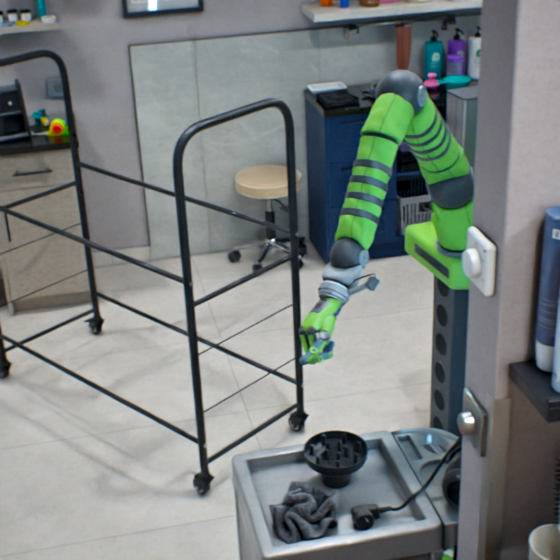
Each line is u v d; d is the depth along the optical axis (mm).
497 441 1618
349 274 2026
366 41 4916
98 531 3273
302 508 1906
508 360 1557
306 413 3700
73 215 4517
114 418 3863
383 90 2127
